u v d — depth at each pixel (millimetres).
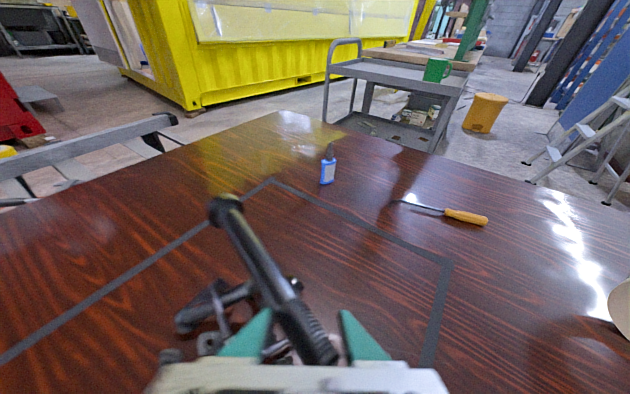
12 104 1803
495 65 7900
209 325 301
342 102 3486
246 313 316
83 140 897
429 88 891
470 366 281
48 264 357
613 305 322
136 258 374
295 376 68
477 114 2733
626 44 2061
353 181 585
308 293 343
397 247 423
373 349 100
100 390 245
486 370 279
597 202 1785
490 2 1165
